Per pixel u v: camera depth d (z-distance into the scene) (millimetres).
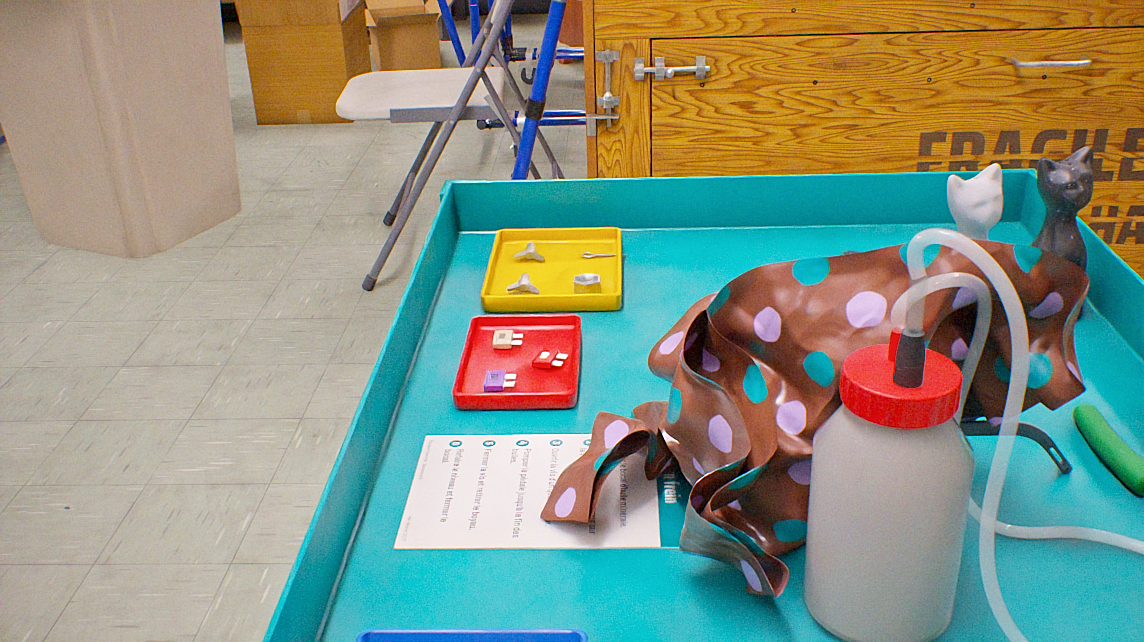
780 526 536
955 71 1977
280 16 3975
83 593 1777
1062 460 594
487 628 485
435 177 3555
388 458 634
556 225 935
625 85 2008
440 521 578
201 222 3175
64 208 3048
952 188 703
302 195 3442
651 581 531
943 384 445
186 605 1743
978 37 1949
